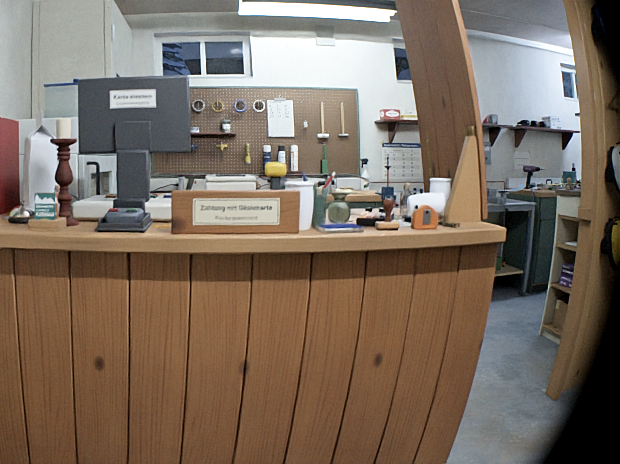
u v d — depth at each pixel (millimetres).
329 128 3488
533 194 2653
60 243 1099
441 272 942
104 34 2431
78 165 1720
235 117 3645
